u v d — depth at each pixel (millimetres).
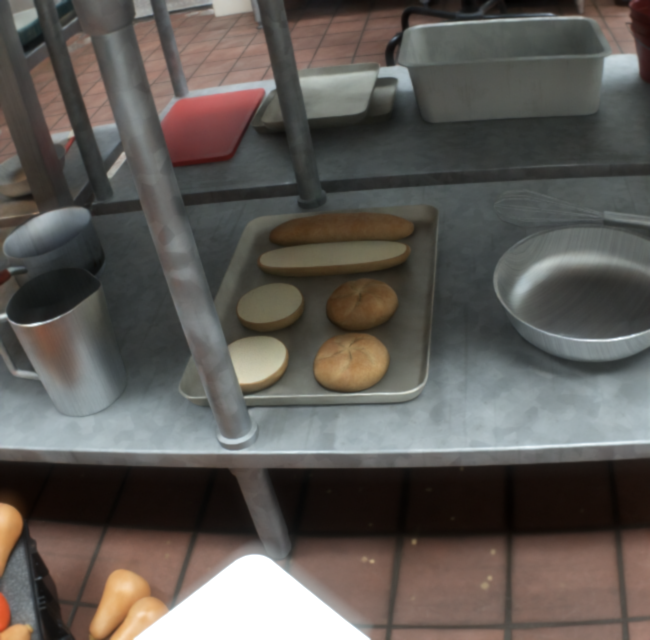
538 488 1168
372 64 1946
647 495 1112
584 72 1563
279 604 393
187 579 1145
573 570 1039
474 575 1068
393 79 1912
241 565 423
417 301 1164
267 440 996
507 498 1164
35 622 959
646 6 1743
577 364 1003
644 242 1062
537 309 1088
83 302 1007
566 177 1495
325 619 386
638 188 1316
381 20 3136
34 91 1549
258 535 1192
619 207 1277
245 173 1672
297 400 1021
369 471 1259
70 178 1993
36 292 1089
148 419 1064
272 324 1149
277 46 1259
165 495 1289
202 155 1757
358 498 1219
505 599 1026
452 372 1035
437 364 1052
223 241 1401
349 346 1058
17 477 1376
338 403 1019
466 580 1064
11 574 1031
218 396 943
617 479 1148
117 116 735
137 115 732
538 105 1639
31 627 942
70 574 1180
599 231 1102
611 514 1100
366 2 3404
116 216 1560
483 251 1240
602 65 1559
